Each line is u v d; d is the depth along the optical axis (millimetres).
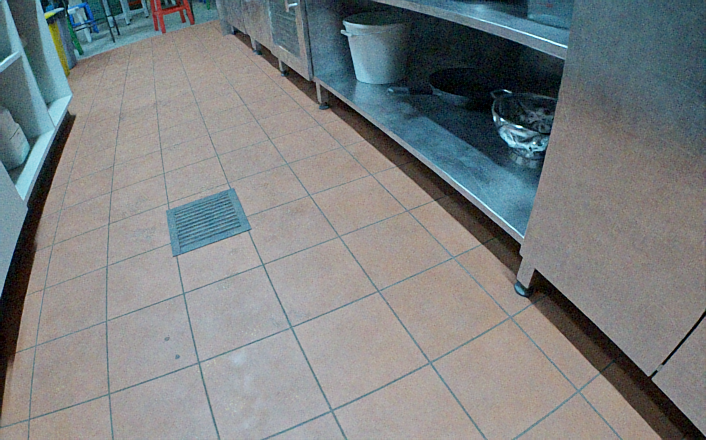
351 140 1357
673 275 405
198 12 4294
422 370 680
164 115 1732
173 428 619
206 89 1941
